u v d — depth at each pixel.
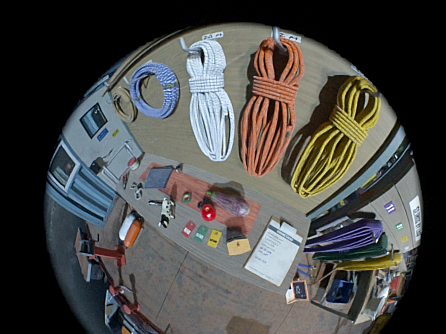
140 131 0.572
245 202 0.553
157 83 0.206
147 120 0.449
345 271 0.967
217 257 0.551
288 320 0.963
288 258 0.538
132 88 0.168
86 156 0.502
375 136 0.091
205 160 0.642
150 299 1.045
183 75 0.185
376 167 0.147
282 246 0.562
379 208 0.194
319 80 0.090
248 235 0.591
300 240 0.570
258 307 1.071
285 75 0.105
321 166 0.268
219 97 0.223
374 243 0.258
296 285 1.088
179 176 0.731
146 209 0.646
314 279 1.154
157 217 0.626
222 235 0.591
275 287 0.490
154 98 0.291
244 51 0.085
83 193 0.768
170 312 1.005
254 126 0.264
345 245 0.418
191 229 0.600
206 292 1.146
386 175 0.130
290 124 0.227
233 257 0.552
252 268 0.526
